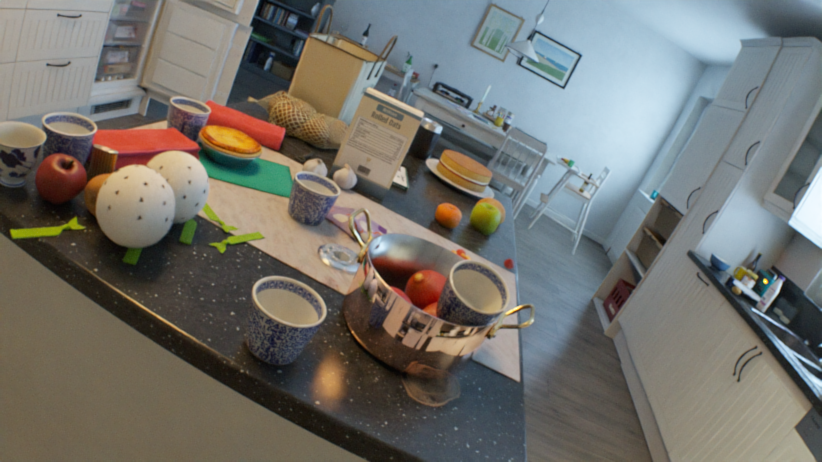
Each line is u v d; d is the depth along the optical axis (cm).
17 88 196.4
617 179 562.6
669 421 218.4
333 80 131.3
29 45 191.0
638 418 255.8
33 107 213.2
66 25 208.3
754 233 265.5
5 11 167.0
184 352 49.8
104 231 52.4
